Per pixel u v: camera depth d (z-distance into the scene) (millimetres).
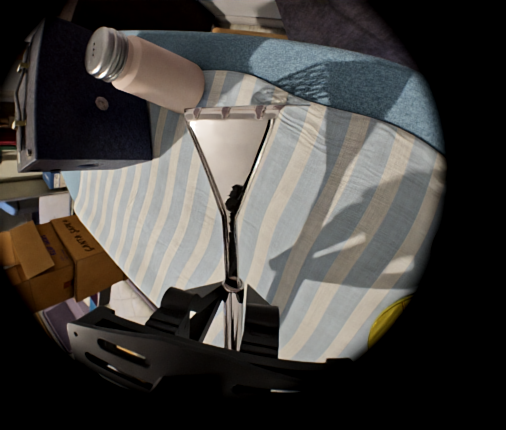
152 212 283
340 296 159
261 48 181
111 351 87
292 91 170
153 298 295
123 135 229
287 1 405
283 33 974
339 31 419
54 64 169
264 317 107
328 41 475
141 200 295
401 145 129
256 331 102
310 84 162
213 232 228
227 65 202
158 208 276
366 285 148
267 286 197
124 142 230
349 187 152
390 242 137
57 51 171
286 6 423
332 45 483
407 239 130
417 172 124
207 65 215
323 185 162
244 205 204
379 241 142
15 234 940
